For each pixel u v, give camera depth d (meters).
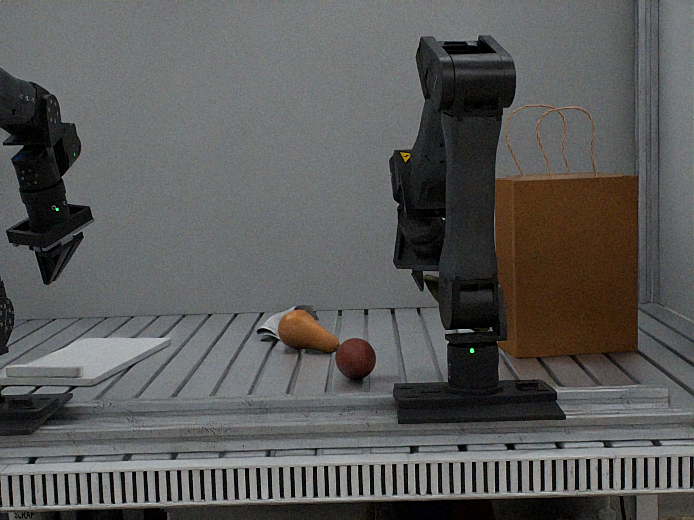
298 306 2.022
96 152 2.301
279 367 1.748
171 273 2.325
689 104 2.025
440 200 1.490
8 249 2.325
